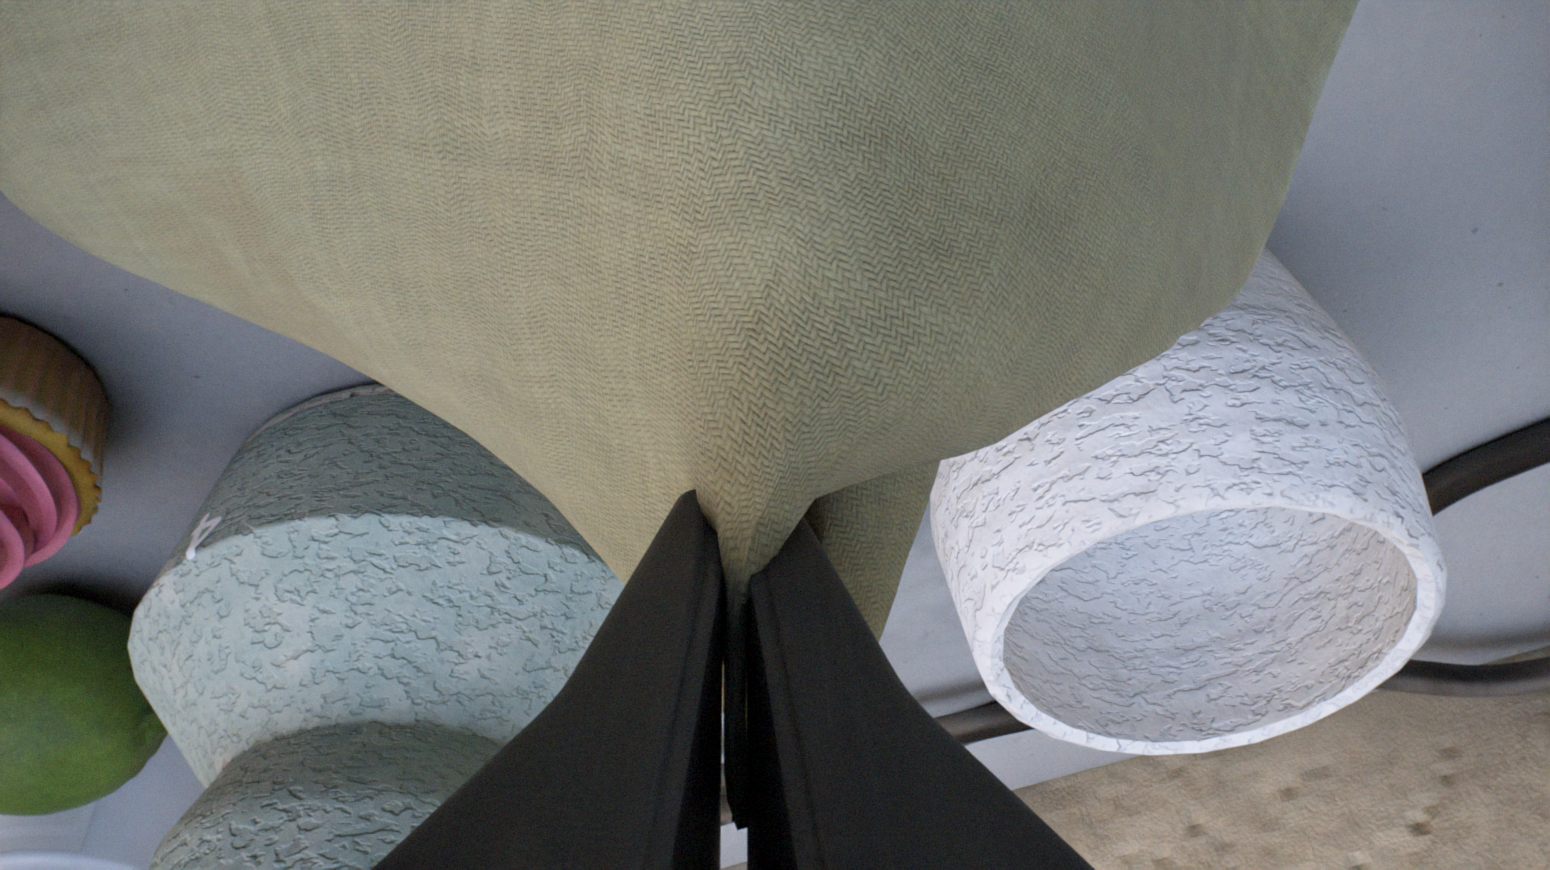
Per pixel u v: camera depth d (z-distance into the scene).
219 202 0.138
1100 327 0.100
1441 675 0.428
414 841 0.052
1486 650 0.454
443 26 0.108
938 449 0.091
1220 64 0.128
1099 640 0.317
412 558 0.290
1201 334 0.253
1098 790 0.501
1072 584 0.327
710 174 0.087
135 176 0.144
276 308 0.145
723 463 0.081
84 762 0.361
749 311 0.083
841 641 0.068
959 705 0.465
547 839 0.052
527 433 0.113
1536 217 0.312
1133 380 0.249
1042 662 0.301
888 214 0.085
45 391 0.305
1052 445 0.251
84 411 0.315
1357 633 0.286
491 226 0.107
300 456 0.312
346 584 0.288
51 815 0.411
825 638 0.069
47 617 0.366
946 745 0.059
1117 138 0.102
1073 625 0.318
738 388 0.082
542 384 0.107
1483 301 0.331
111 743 0.364
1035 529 0.247
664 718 0.061
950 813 0.054
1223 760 0.486
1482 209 0.309
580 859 0.051
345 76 0.119
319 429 0.320
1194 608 0.322
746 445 0.080
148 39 0.132
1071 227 0.095
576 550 0.303
